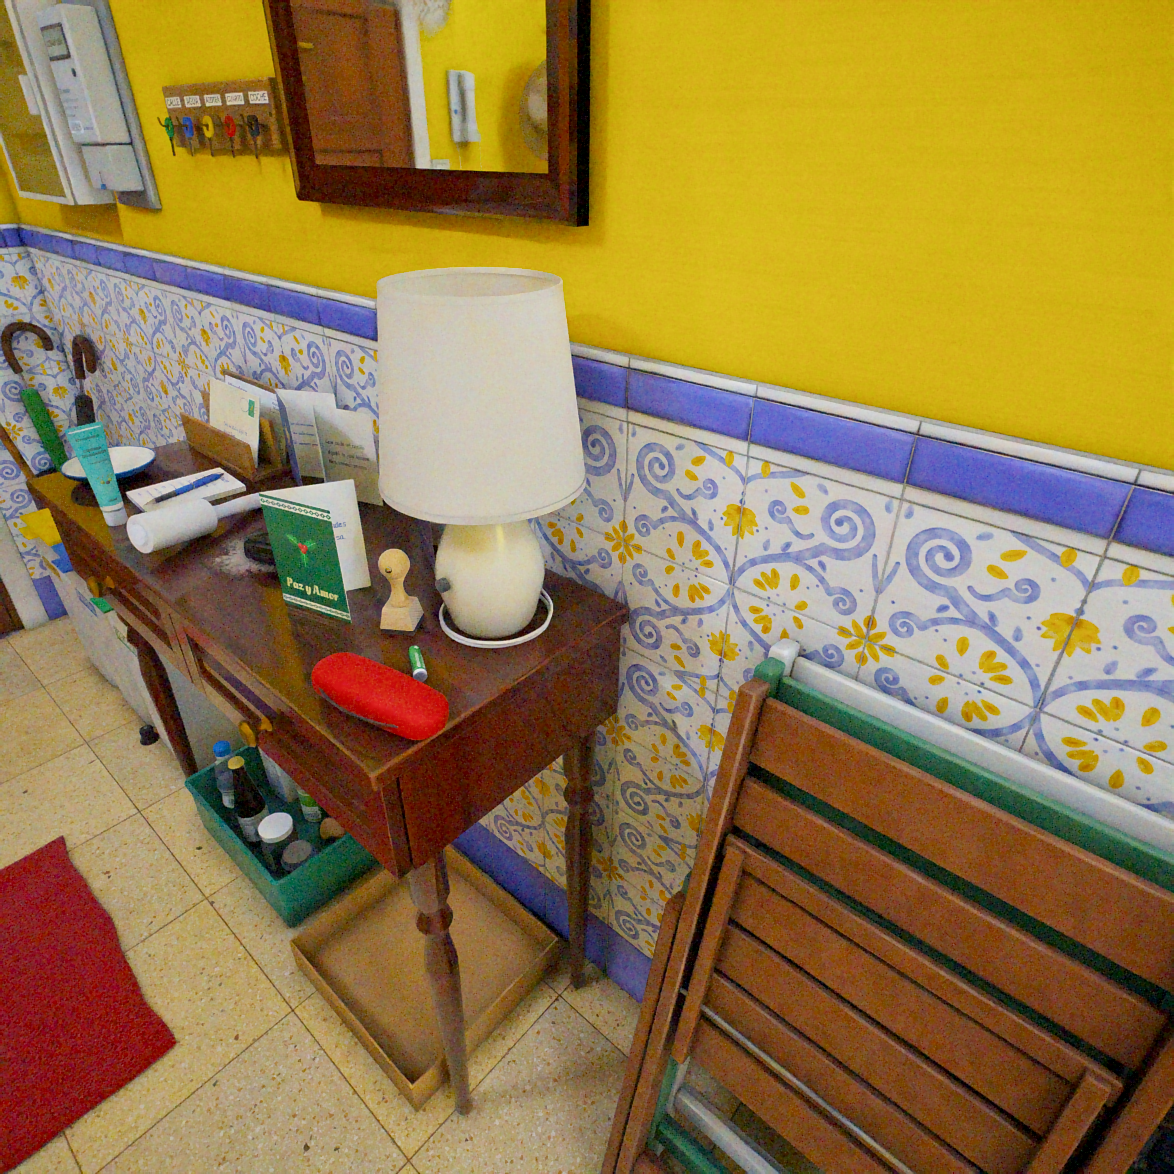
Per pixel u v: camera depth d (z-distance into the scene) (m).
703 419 0.722
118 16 1.203
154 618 1.053
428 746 0.705
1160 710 0.557
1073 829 0.582
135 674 1.712
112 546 1.030
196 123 1.140
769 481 0.708
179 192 1.296
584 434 0.849
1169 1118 0.685
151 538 0.962
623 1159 0.966
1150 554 0.521
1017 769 0.632
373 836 0.770
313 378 1.214
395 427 0.687
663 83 0.637
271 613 0.887
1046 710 0.615
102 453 1.043
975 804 0.595
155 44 1.161
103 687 2.039
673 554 0.829
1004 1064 0.619
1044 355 0.527
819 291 0.616
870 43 0.525
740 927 0.787
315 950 1.375
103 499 1.060
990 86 0.489
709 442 0.735
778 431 0.672
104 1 1.201
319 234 1.063
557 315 0.671
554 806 1.228
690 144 0.642
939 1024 0.650
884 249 0.570
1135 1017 0.550
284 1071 1.201
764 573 0.754
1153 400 0.495
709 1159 0.989
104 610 1.524
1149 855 0.551
